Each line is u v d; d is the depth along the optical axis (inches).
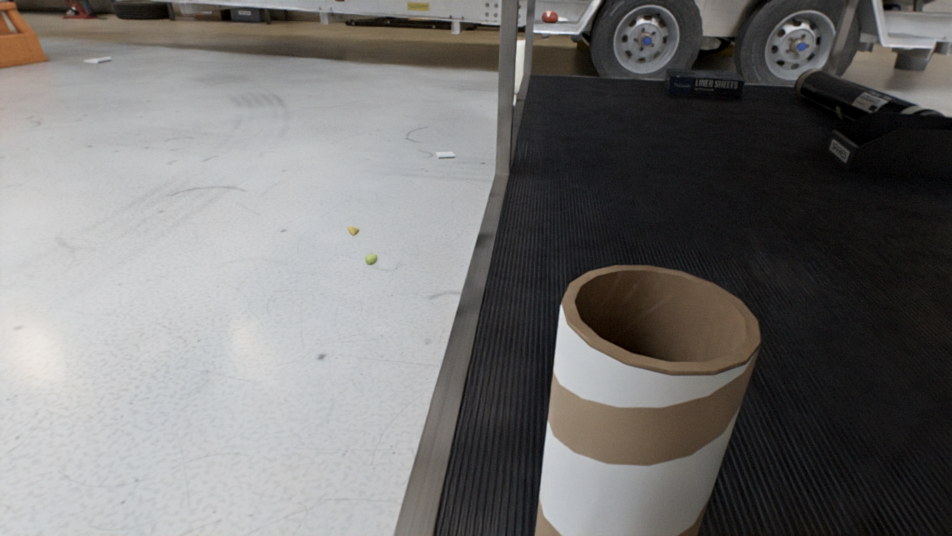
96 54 169.09
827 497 17.23
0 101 112.61
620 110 64.13
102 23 246.48
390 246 59.39
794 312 26.62
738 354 8.71
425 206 69.47
